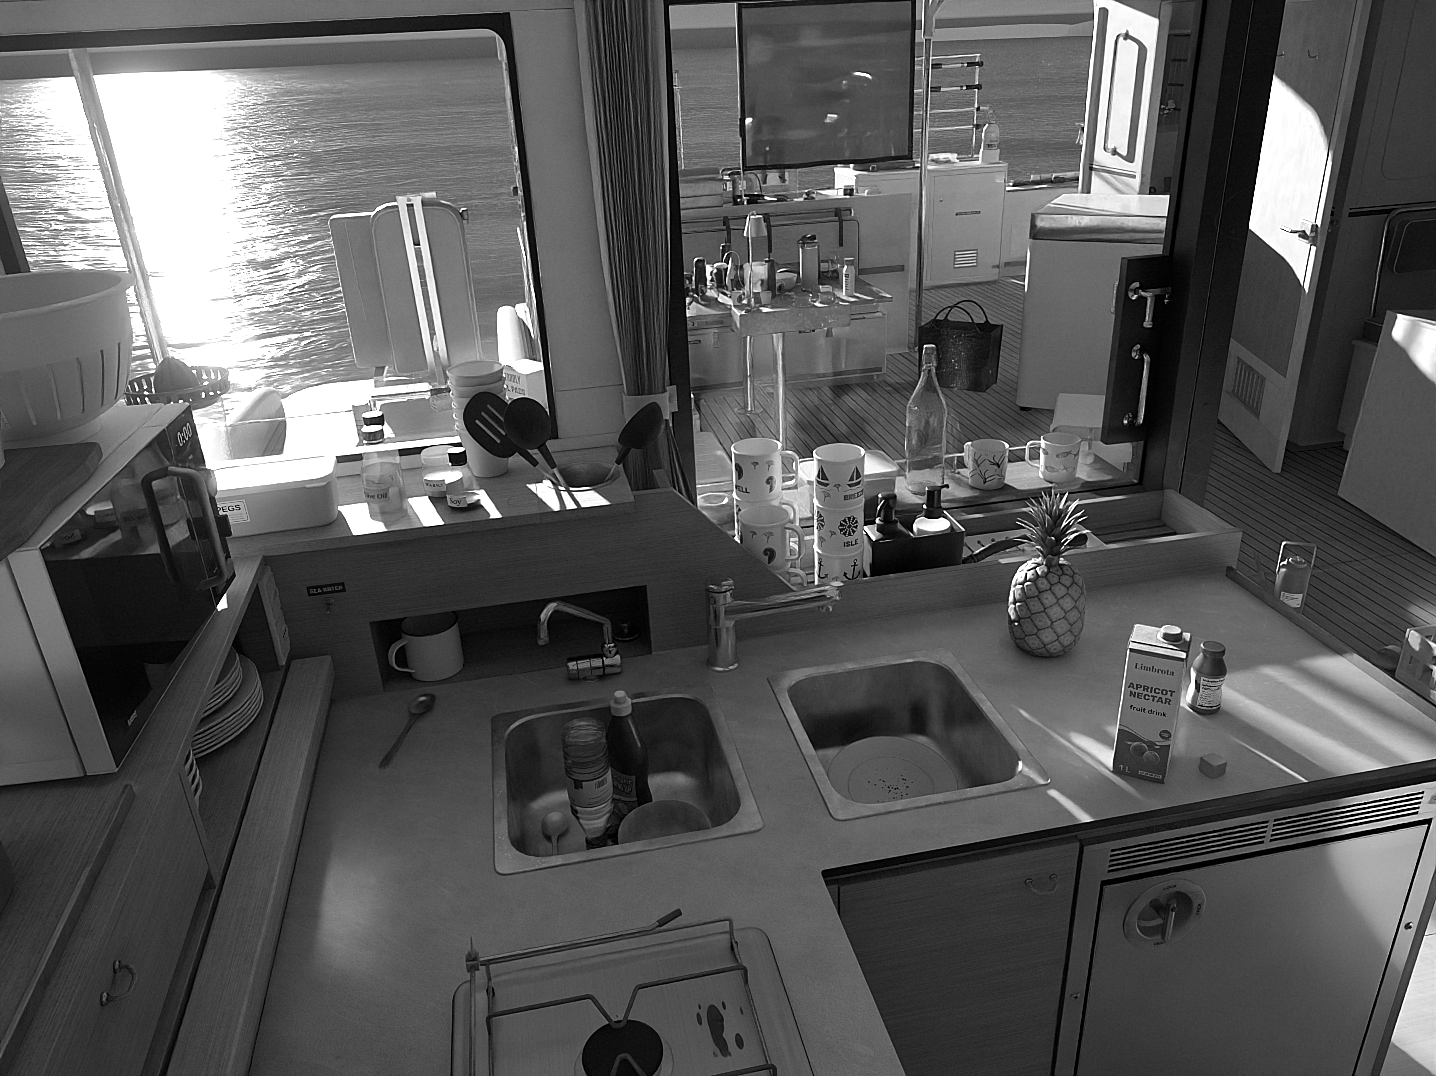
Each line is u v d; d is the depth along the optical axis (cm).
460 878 132.4
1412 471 395.5
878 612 184.5
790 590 179.2
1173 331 203.0
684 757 170.8
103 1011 88.2
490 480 174.4
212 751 143.1
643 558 171.3
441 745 158.1
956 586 185.5
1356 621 350.3
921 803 140.6
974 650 175.1
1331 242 459.9
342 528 159.4
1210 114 184.9
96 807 103.7
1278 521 421.9
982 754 160.3
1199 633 176.6
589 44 157.1
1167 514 212.0
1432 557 388.3
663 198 168.2
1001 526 208.0
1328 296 467.1
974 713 162.2
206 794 134.7
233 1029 101.6
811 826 138.0
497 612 187.8
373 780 151.2
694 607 176.9
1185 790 140.9
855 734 176.2
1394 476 405.0
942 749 174.2
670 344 181.4
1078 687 163.9
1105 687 163.6
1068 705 159.7
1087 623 181.2
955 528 192.9
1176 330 202.1
